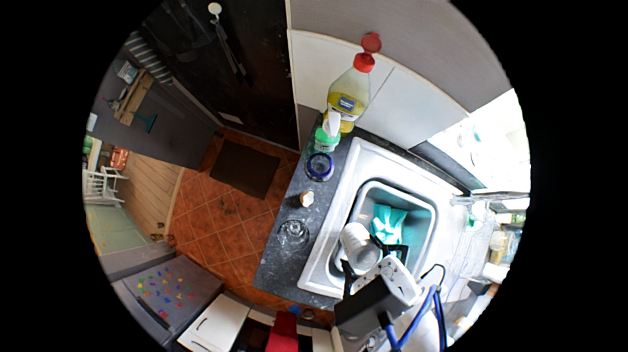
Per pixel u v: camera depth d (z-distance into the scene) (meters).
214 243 1.250
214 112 1.103
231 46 0.345
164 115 0.746
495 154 0.309
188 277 0.923
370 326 0.098
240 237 1.267
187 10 0.159
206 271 1.153
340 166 0.437
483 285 0.235
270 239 0.407
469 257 0.391
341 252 0.412
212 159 1.367
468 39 0.074
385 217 0.531
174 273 0.852
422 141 0.363
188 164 1.191
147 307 0.368
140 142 0.617
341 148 0.445
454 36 0.088
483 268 0.364
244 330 0.725
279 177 1.347
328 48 0.225
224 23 0.263
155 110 0.652
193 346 0.363
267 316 0.995
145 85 0.483
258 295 1.180
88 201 0.614
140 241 1.018
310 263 0.394
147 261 0.773
